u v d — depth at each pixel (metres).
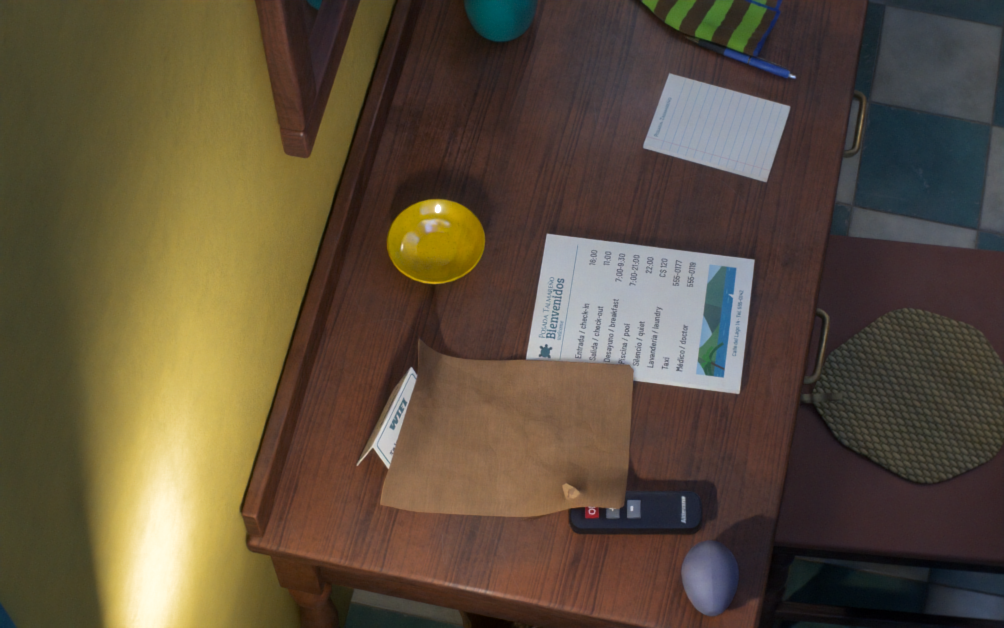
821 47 2.549
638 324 2.367
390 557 2.252
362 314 2.387
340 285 2.405
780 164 2.472
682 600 2.226
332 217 2.377
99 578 1.751
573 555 2.251
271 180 2.089
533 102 2.516
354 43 2.347
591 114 2.507
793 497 2.610
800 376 2.346
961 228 3.306
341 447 2.312
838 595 3.028
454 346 2.368
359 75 2.407
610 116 2.506
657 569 2.243
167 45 1.658
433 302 2.393
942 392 2.668
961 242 3.295
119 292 1.660
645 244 2.425
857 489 2.614
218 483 2.109
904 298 2.737
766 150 2.472
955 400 2.663
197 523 2.053
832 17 2.569
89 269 1.574
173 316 1.830
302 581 2.371
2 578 1.503
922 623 2.818
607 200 2.452
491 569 2.245
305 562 2.268
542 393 2.336
